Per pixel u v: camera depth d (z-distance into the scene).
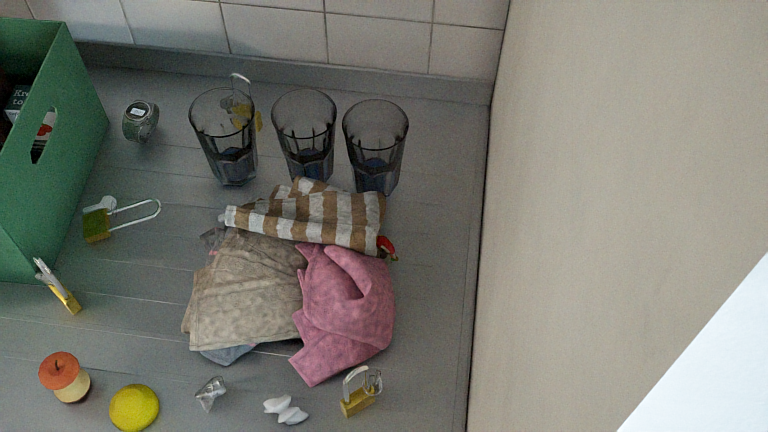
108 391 0.911
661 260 0.218
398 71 1.133
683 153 0.209
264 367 0.929
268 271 0.928
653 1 0.261
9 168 0.875
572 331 0.335
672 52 0.231
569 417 0.319
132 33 1.145
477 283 1.001
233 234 0.972
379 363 0.930
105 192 1.071
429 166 1.098
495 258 0.772
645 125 0.253
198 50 1.156
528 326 0.475
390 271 1.003
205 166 1.097
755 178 0.160
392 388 0.914
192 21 1.107
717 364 0.194
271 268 0.930
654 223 0.229
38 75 0.923
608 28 0.333
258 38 1.117
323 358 0.904
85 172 1.074
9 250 0.916
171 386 0.915
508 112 0.823
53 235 0.996
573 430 0.309
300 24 1.083
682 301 0.196
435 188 1.077
